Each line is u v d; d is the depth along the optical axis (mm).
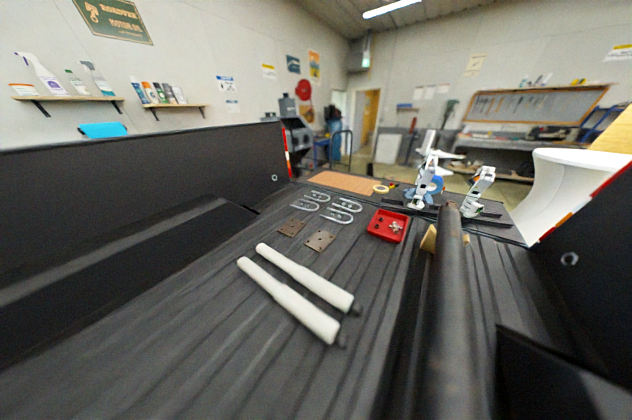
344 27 3469
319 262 666
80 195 534
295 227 858
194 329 463
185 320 490
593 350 391
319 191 1249
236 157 971
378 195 1164
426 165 837
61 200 505
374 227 841
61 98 1157
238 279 606
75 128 1326
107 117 1448
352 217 913
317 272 625
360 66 3871
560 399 256
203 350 419
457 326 312
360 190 1241
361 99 5237
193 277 617
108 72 1371
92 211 568
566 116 2843
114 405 336
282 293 499
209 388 358
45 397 345
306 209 1003
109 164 568
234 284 588
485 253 673
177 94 1720
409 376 370
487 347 405
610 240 440
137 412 326
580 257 499
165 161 699
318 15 2996
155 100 1594
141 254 572
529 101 2977
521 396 314
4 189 421
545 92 2843
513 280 568
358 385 360
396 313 487
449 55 3296
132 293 563
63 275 440
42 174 463
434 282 430
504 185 3314
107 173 570
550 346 400
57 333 456
